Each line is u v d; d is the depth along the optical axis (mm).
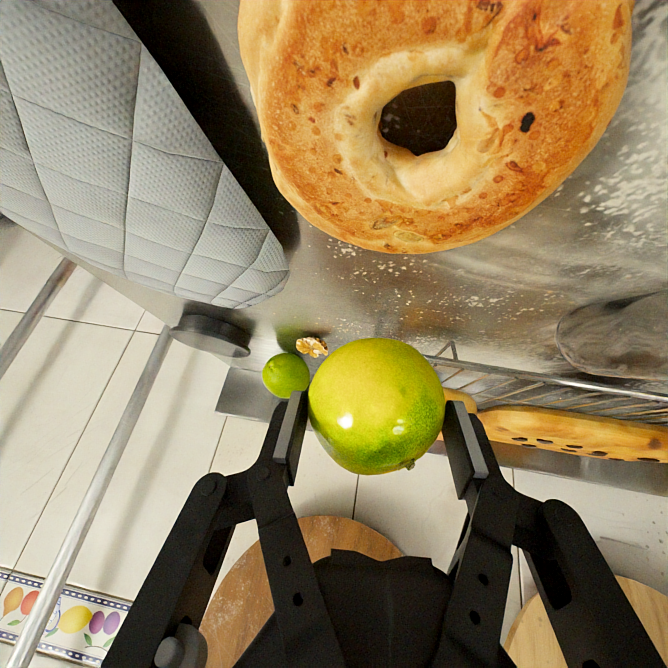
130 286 263
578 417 268
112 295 654
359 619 76
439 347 263
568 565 85
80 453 516
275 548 84
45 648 409
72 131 84
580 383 215
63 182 101
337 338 295
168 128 87
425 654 71
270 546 85
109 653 71
